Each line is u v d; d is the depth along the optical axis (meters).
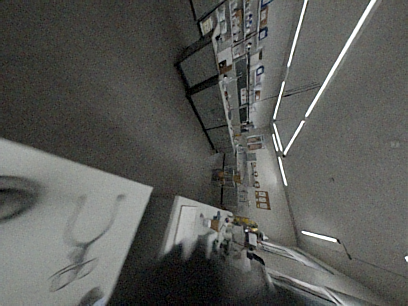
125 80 1.145
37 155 0.182
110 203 0.275
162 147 1.615
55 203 0.196
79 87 0.814
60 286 0.196
